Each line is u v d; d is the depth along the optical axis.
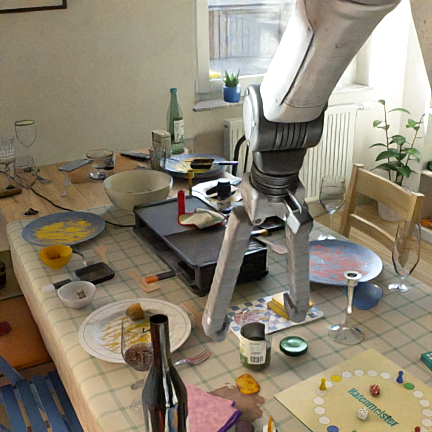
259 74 3.353
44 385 1.596
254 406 1.090
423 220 3.417
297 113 0.608
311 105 0.593
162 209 1.757
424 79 3.605
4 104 2.586
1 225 2.786
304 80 0.545
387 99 3.751
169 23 2.836
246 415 1.068
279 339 1.291
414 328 1.319
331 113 3.417
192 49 2.949
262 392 1.127
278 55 0.577
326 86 0.557
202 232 1.601
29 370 1.697
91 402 1.102
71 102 2.740
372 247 3.366
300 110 0.602
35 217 1.949
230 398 1.112
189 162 2.399
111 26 2.699
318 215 3.802
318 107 0.603
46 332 1.481
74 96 2.737
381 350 1.245
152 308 1.383
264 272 1.516
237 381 1.155
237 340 1.289
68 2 2.560
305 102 0.585
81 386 1.153
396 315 1.371
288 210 0.742
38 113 2.680
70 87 2.711
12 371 1.595
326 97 0.588
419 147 3.774
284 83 0.572
